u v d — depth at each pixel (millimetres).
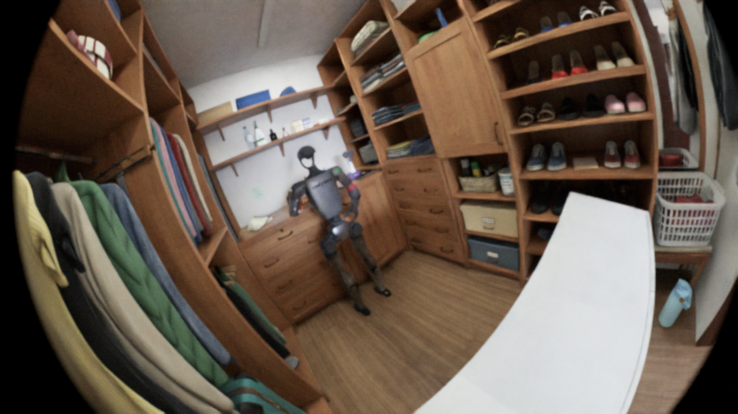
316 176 1258
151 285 268
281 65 1877
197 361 280
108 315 112
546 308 316
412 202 1755
